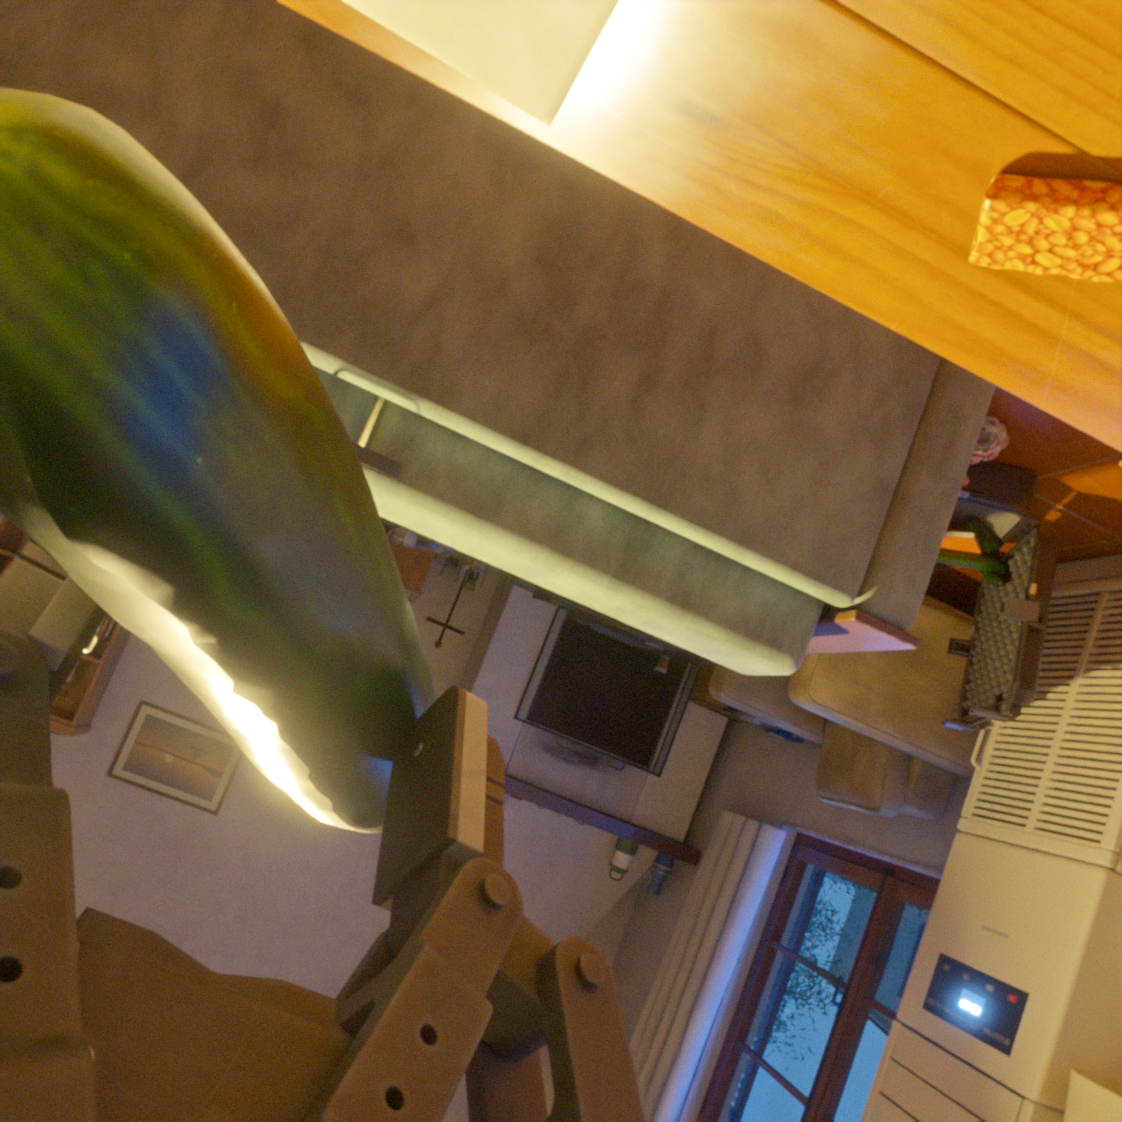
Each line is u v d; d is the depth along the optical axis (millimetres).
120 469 79
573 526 1484
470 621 4786
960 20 302
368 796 176
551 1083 4769
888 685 2647
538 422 1412
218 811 4466
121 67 1305
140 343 75
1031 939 2044
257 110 1343
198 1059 91
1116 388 456
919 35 313
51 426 74
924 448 1559
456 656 4762
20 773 97
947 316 452
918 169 370
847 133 366
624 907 4894
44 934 83
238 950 4472
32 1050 75
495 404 1399
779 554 1488
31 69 1280
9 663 103
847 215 411
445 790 144
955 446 1567
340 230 1361
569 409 1423
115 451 78
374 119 1379
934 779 2809
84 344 72
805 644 1569
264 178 1341
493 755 162
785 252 453
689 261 1477
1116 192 336
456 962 119
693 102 382
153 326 75
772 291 1506
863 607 1534
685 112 389
